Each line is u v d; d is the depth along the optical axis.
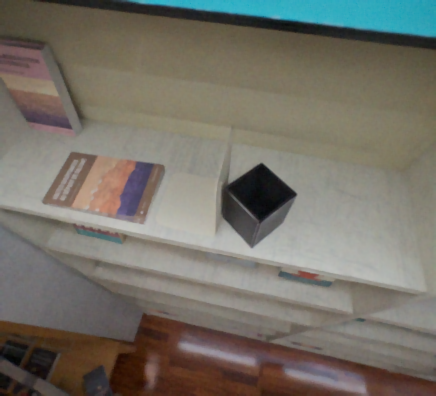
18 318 0.797
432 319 0.685
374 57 0.398
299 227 0.509
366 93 0.449
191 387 1.803
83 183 0.531
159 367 1.861
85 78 0.548
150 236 0.500
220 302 1.020
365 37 0.353
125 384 1.807
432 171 0.493
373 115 0.481
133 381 1.816
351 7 0.099
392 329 0.978
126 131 0.634
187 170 0.576
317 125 0.527
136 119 0.621
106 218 0.513
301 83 0.458
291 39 0.401
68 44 0.488
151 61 0.483
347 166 0.588
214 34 0.419
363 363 1.820
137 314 1.920
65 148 0.604
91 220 0.510
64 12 0.439
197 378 1.831
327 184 0.562
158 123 0.617
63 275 0.976
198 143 0.617
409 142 0.515
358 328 0.978
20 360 1.471
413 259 0.479
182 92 0.528
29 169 0.572
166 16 0.384
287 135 0.566
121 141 0.617
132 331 1.878
